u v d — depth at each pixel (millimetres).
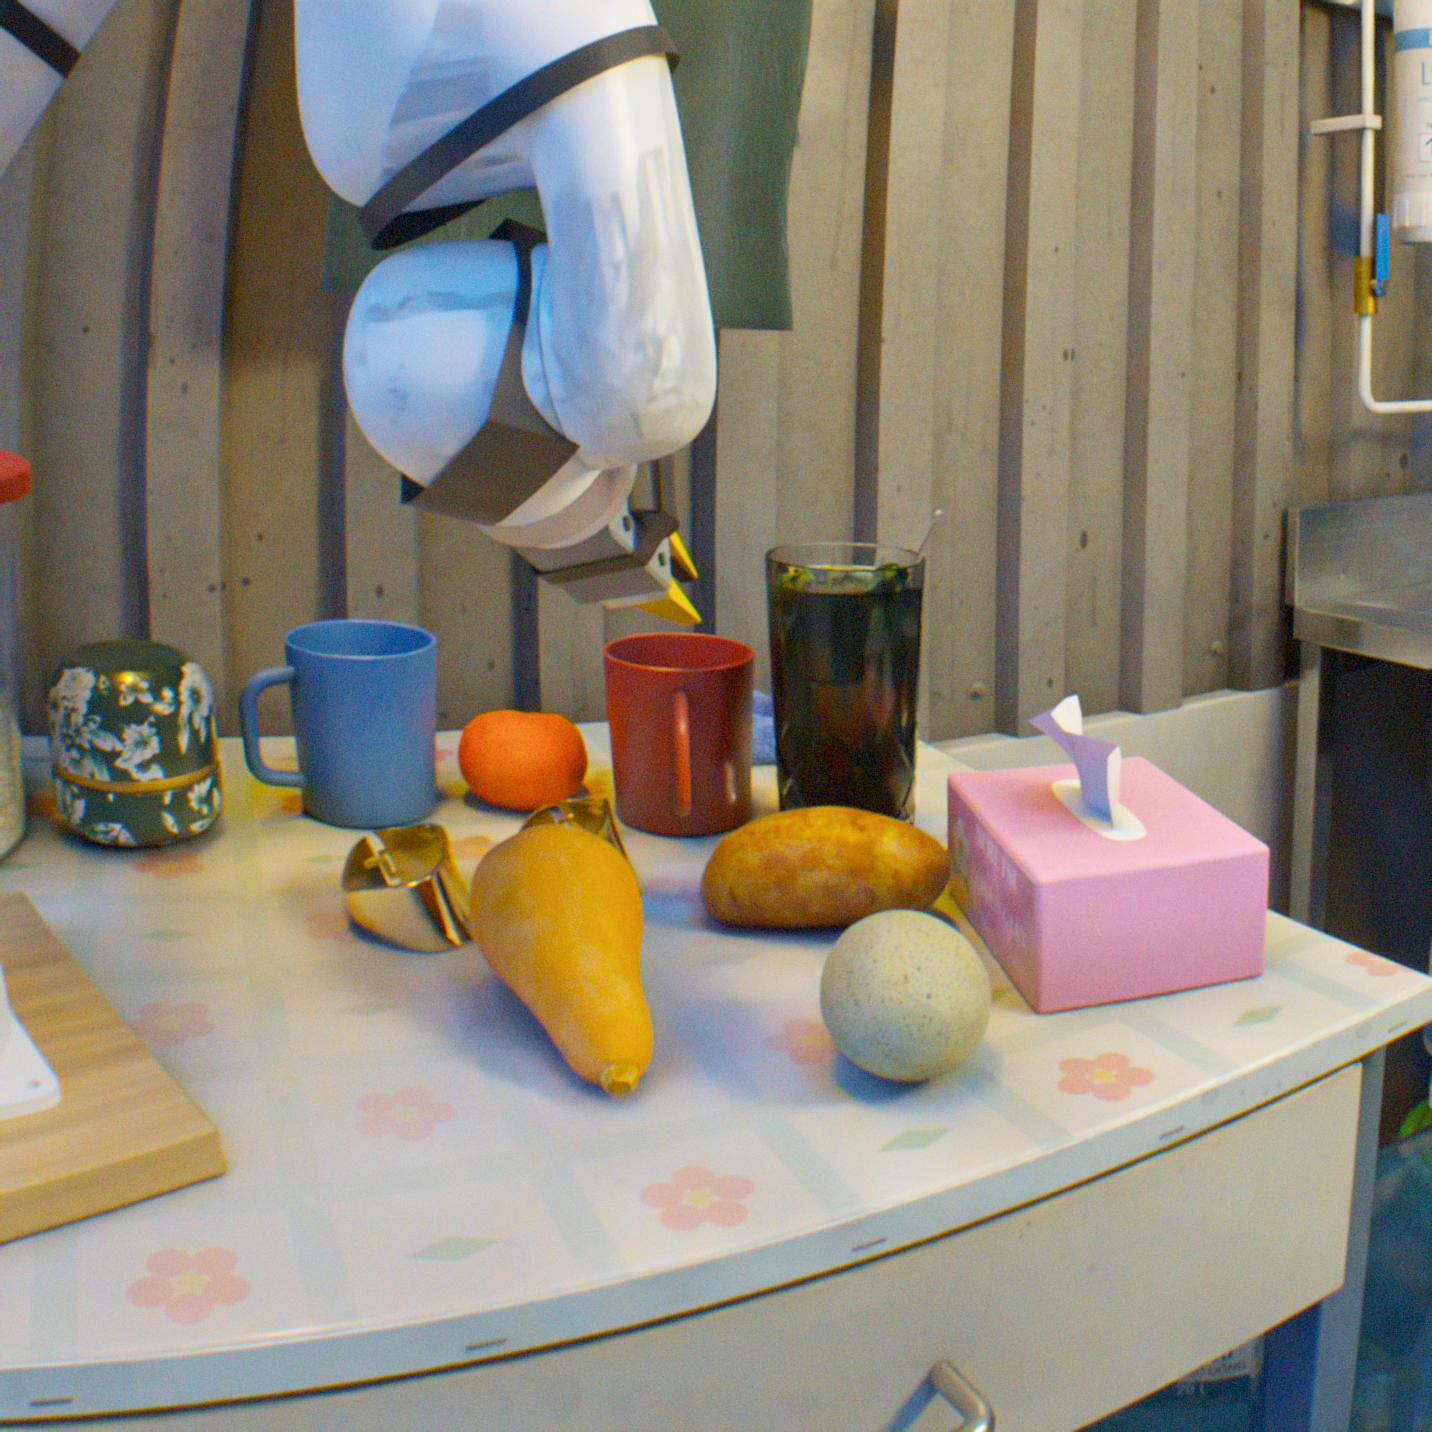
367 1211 255
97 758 418
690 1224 285
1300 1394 442
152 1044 299
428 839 463
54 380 588
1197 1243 386
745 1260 279
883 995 368
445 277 371
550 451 375
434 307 364
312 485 688
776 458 899
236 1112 280
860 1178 321
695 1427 261
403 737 539
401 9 356
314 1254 230
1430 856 1294
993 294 1030
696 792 586
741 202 781
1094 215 1100
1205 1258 388
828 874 482
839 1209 304
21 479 426
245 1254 220
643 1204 290
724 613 839
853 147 960
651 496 481
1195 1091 388
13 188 565
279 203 691
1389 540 1245
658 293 381
